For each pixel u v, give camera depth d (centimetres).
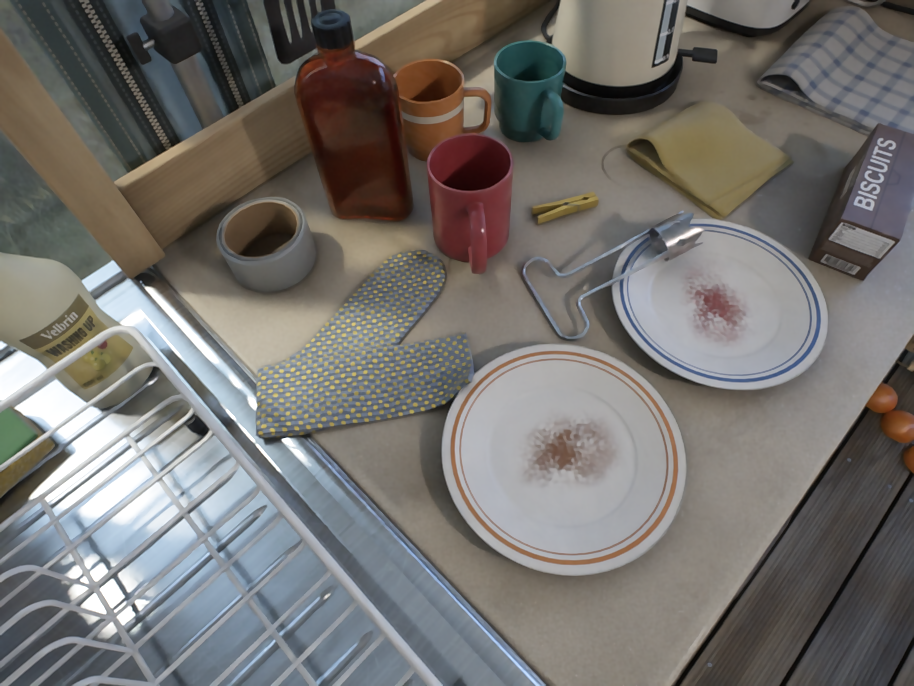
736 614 116.2
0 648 42.4
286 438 49.3
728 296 54.4
